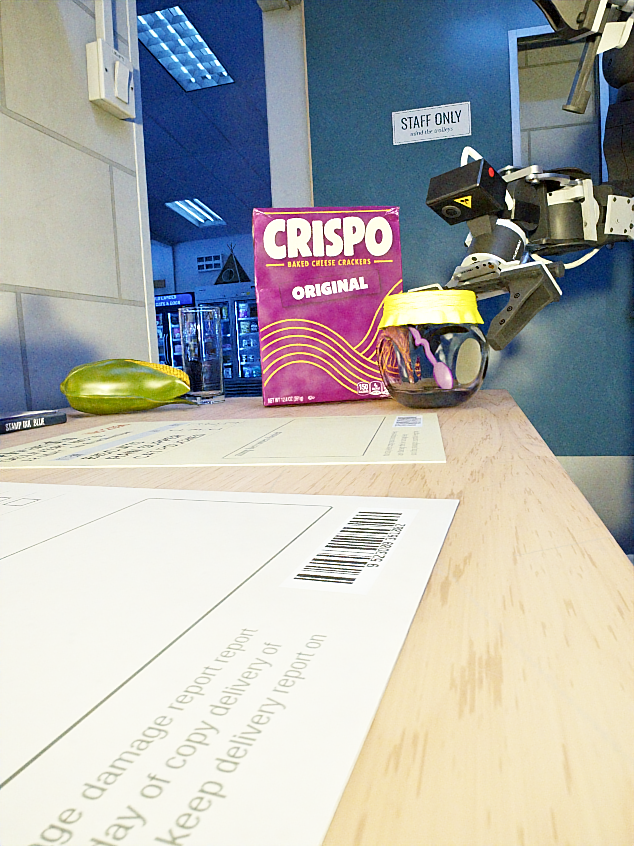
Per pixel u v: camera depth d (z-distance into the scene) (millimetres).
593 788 66
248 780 70
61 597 130
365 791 69
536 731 78
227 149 7231
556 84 1963
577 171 643
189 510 203
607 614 111
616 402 1841
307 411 560
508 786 68
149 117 6406
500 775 70
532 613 114
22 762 74
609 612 112
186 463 298
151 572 144
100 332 880
